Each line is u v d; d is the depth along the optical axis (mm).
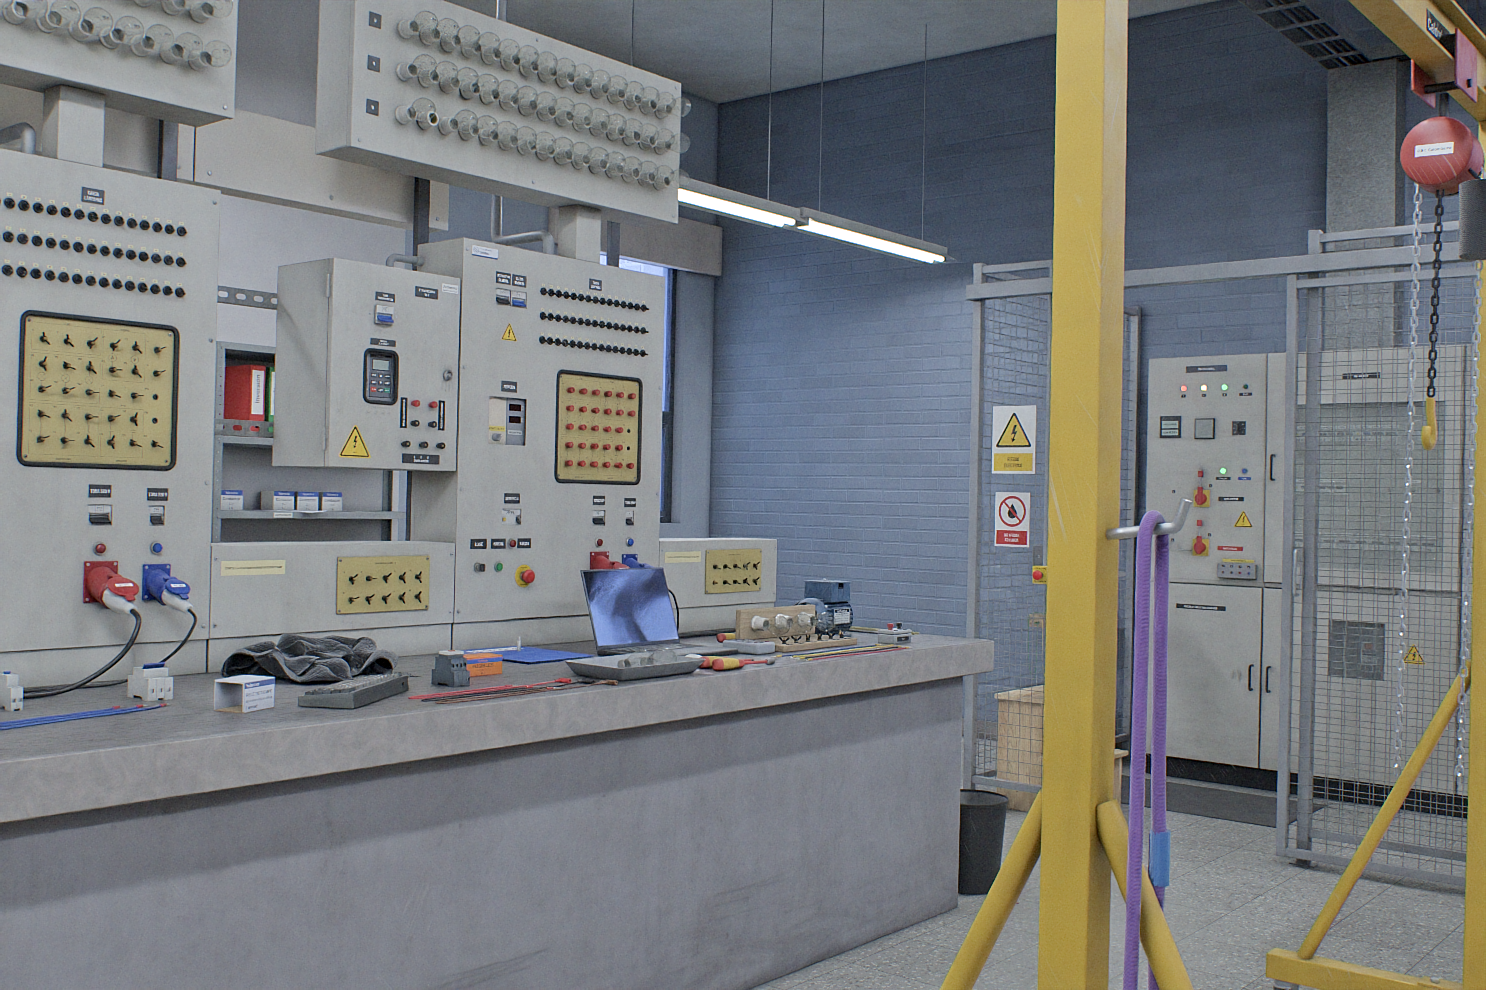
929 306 8080
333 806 2742
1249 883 4873
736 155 9019
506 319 3976
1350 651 6541
